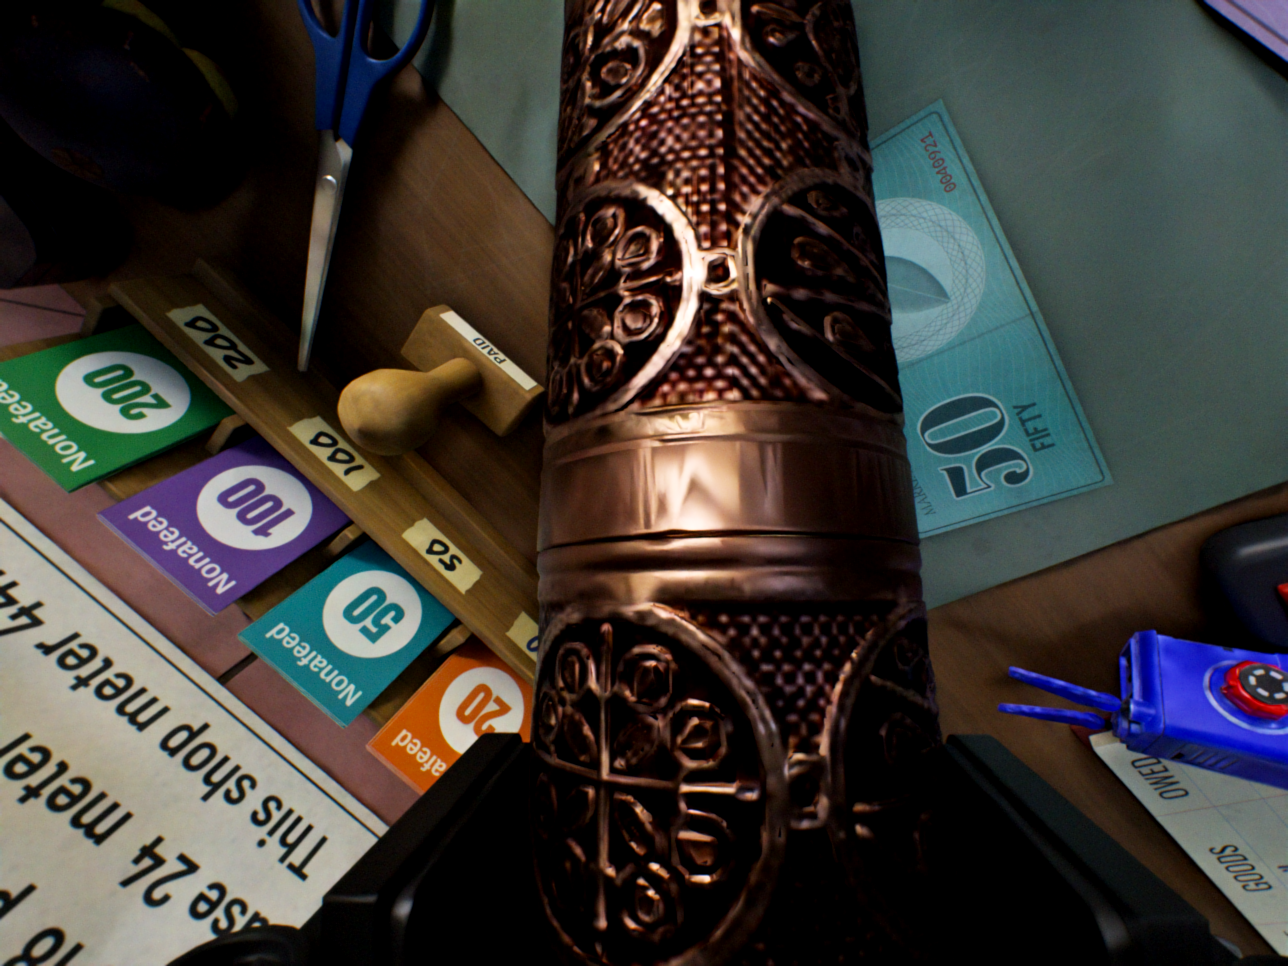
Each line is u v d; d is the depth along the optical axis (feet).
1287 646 0.599
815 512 0.226
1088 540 0.659
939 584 0.738
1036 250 0.549
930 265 0.569
